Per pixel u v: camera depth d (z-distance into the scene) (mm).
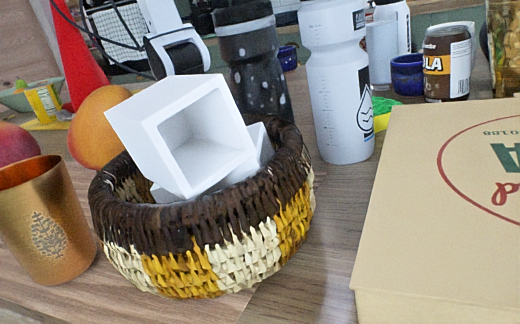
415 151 367
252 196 259
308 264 320
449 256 234
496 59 475
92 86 962
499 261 223
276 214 281
